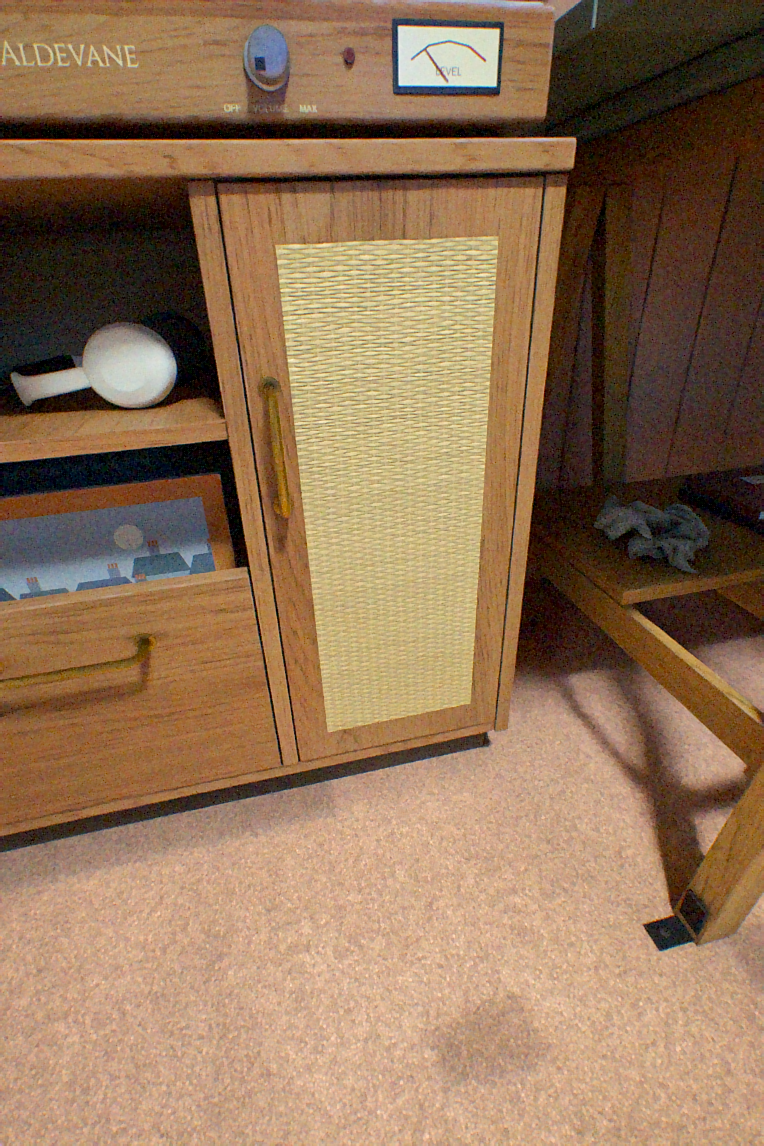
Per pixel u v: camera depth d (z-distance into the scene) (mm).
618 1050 463
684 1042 466
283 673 582
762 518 749
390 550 541
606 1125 423
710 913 516
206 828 666
